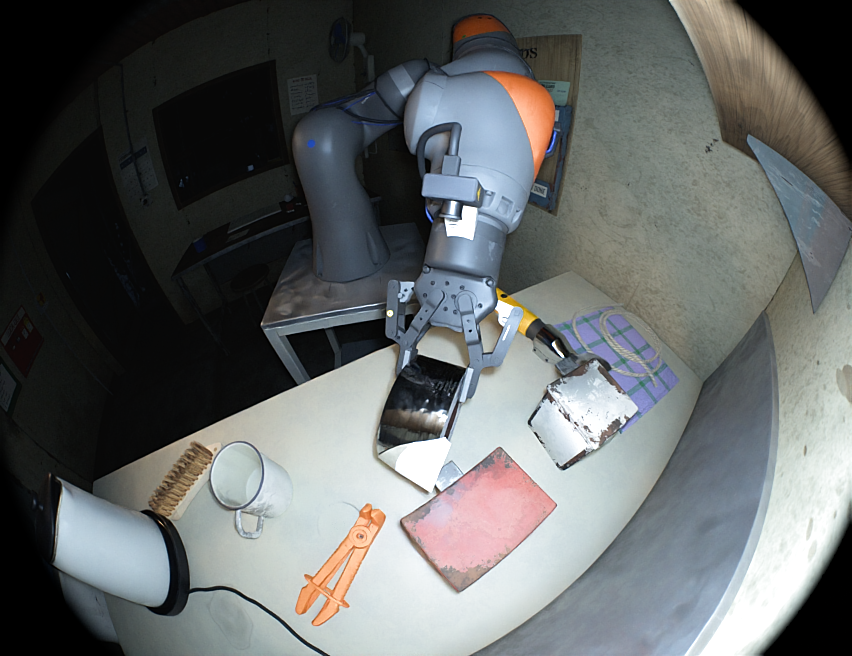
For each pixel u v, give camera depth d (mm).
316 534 237
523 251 817
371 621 167
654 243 422
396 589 199
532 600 181
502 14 325
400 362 268
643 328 475
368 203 595
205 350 1569
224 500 193
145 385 1285
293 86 1041
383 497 277
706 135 190
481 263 215
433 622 170
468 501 206
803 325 79
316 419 346
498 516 195
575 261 651
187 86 561
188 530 194
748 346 216
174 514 191
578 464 295
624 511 239
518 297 535
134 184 731
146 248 1074
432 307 244
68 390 537
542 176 604
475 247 211
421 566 220
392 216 1666
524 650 108
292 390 377
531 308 511
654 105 246
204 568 163
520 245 817
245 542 210
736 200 203
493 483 217
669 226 371
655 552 124
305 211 1332
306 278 676
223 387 1353
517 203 206
